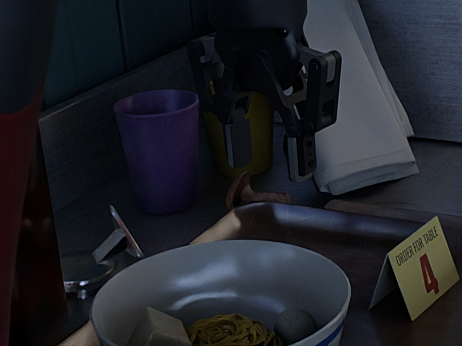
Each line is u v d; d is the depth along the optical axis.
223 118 0.861
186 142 0.939
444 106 1.051
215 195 0.990
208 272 0.721
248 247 0.717
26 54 0.372
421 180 0.981
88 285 0.821
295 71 0.817
